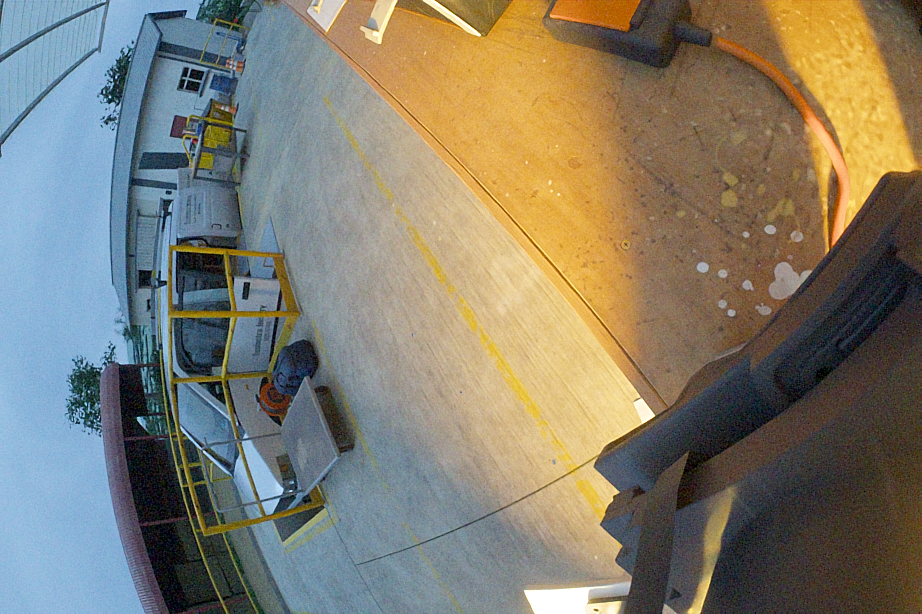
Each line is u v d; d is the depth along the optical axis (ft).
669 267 0.682
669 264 0.682
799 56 0.431
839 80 0.374
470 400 4.856
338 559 7.884
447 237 5.237
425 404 5.465
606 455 0.269
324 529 8.310
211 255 17.384
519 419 4.311
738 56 0.501
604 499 3.463
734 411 0.184
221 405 9.216
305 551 9.649
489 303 4.692
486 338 4.707
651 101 0.694
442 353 5.240
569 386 3.886
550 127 0.880
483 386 4.713
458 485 4.956
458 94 1.110
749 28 0.500
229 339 7.775
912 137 0.263
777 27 0.450
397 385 5.942
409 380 5.731
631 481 0.254
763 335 0.167
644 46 0.605
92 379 63.034
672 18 0.549
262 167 12.254
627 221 0.747
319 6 1.431
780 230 0.517
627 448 0.249
